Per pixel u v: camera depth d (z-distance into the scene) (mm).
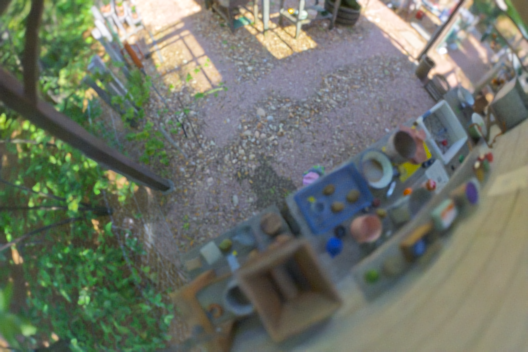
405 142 1227
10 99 386
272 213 1485
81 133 898
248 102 2427
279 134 2311
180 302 797
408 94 2438
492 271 307
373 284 732
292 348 704
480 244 456
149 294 1681
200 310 858
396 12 3036
